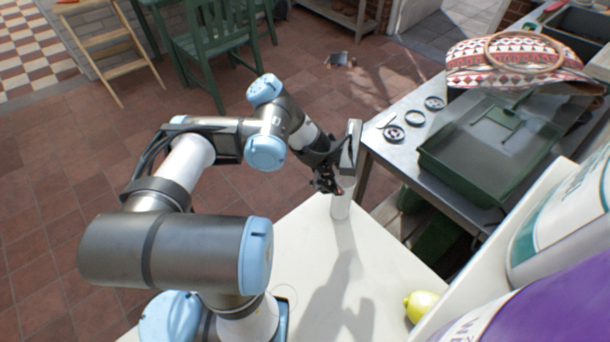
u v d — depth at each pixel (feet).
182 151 1.228
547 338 0.257
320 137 1.754
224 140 1.368
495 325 0.379
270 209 5.747
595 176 0.582
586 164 0.710
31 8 11.719
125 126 7.304
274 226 2.441
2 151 6.826
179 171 1.142
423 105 3.331
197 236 0.826
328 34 10.070
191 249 0.808
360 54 9.235
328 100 7.830
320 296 2.089
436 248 3.694
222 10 8.082
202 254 0.803
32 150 6.836
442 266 4.339
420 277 2.163
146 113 7.606
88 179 6.280
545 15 4.480
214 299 0.888
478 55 3.249
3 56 9.461
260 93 1.470
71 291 4.822
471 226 2.430
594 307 0.232
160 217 0.888
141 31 8.573
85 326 4.497
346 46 9.551
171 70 8.827
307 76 8.533
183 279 0.814
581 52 3.621
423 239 3.802
